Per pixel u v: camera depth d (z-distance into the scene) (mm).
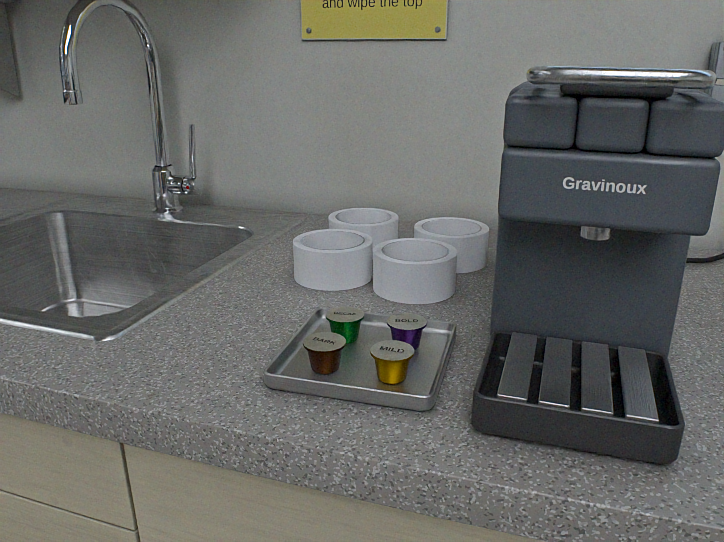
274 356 590
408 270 696
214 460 495
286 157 1086
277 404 511
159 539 613
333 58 1001
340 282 745
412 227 1007
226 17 1037
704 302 712
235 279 784
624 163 390
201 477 563
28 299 1076
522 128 403
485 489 420
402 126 1002
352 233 805
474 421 466
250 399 518
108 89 1158
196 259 1047
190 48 1077
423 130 993
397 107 994
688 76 340
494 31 910
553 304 538
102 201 1171
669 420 455
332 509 525
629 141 385
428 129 990
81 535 655
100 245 1107
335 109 1029
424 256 778
